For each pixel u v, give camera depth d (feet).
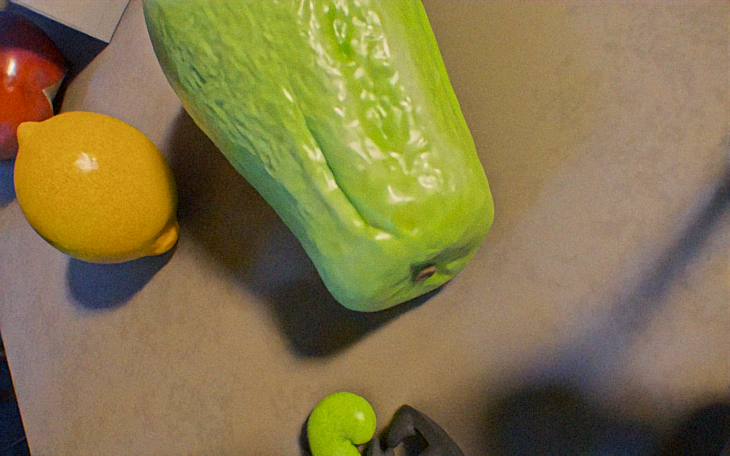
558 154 0.444
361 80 0.359
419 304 0.497
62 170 0.555
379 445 0.480
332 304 0.557
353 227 0.350
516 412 0.429
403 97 0.361
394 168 0.351
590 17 0.446
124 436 0.738
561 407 0.409
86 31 0.916
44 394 0.911
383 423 0.499
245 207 0.662
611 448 0.382
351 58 0.359
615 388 0.389
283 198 0.393
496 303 0.454
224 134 0.402
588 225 0.421
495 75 0.490
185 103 0.435
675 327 0.371
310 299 0.576
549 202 0.442
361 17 0.359
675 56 0.399
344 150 0.351
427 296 0.493
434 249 0.358
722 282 0.357
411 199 0.343
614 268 0.404
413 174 0.352
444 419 0.464
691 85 0.389
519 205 0.456
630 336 0.389
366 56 0.359
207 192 0.712
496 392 0.442
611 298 0.402
